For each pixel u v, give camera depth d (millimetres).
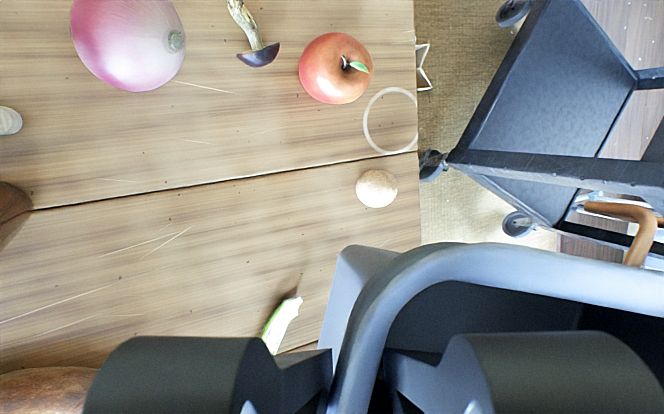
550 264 93
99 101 287
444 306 237
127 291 323
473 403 51
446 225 1408
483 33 1299
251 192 350
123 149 300
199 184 336
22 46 262
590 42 1241
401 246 436
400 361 93
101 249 309
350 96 316
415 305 234
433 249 104
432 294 235
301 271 389
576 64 1234
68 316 309
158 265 329
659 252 1109
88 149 290
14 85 265
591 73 1273
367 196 368
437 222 1386
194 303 349
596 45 1255
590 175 786
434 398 67
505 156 983
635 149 1802
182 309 346
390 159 405
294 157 360
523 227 1450
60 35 269
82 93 282
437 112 1287
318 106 360
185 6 298
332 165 380
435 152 1226
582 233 1301
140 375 51
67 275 302
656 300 105
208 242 343
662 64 1752
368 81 317
